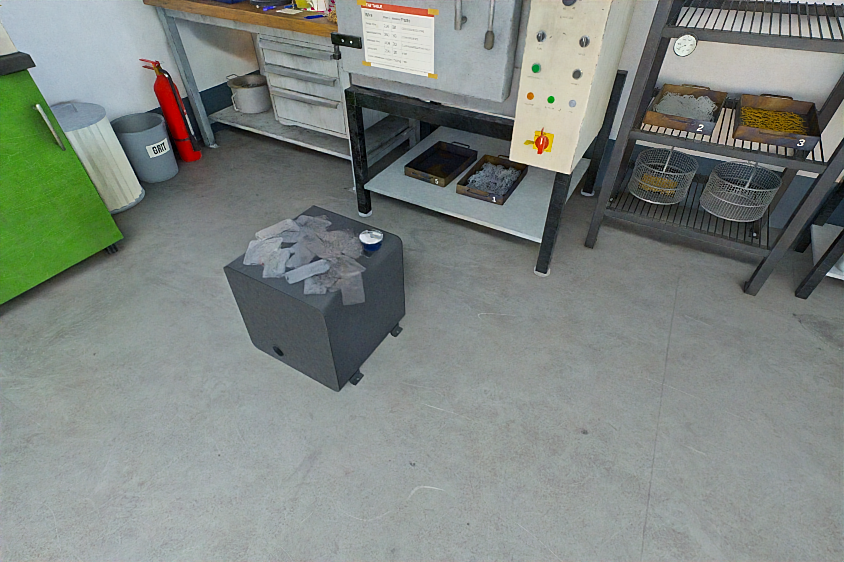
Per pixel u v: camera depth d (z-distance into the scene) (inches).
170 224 89.06
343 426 56.22
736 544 46.51
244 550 46.19
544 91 58.25
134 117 99.94
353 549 46.11
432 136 101.98
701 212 90.91
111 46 93.76
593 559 45.40
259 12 81.62
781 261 79.41
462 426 56.10
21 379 62.10
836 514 48.75
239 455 53.59
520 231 74.63
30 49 83.25
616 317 69.72
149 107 103.90
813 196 61.49
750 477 51.50
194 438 55.28
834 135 74.90
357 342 58.84
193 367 63.19
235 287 57.36
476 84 62.23
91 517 48.83
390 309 64.09
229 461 53.07
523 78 58.62
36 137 65.81
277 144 115.31
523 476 51.47
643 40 79.88
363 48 67.83
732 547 46.30
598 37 51.91
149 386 60.95
